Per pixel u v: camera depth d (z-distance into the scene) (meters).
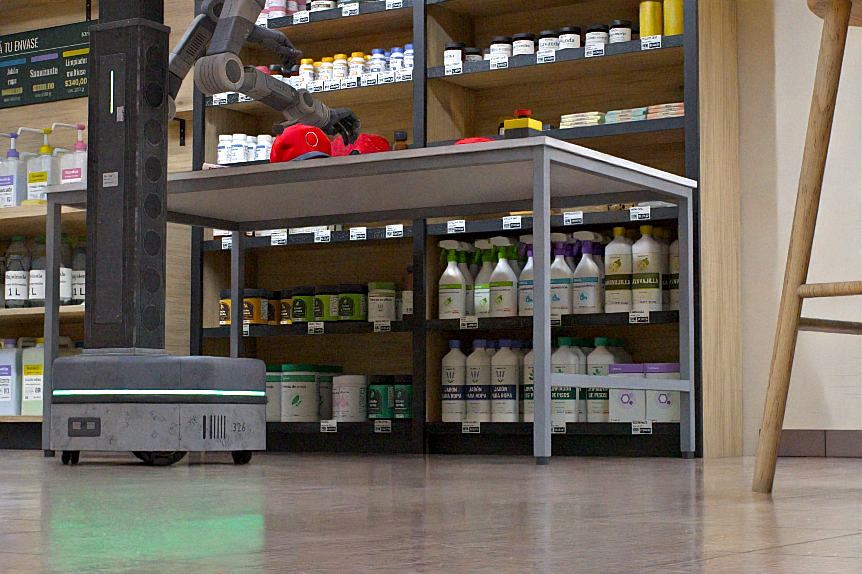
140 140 3.921
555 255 5.107
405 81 5.396
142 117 3.933
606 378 4.224
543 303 3.967
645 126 4.927
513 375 5.151
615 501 2.130
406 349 5.701
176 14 6.359
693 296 4.791
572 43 5.118
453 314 5.269
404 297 5.382
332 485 2.650
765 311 5.041
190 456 4.842
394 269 5.749
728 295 4.990
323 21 5.681
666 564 1.186
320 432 5.477
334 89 5.541
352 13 5.527
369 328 5.408
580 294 5.031
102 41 3.993
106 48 3.984
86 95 6.570
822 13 2.520
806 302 4.974
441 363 5.379
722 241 4.969
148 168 3.940
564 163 4.085
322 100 5.812
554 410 5.053
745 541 1.417
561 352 5.057
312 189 4.774
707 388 4.832
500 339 5.183
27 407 6.042
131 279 3.893
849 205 4.923
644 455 4.894
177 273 5.832
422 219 5.306
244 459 4.061
